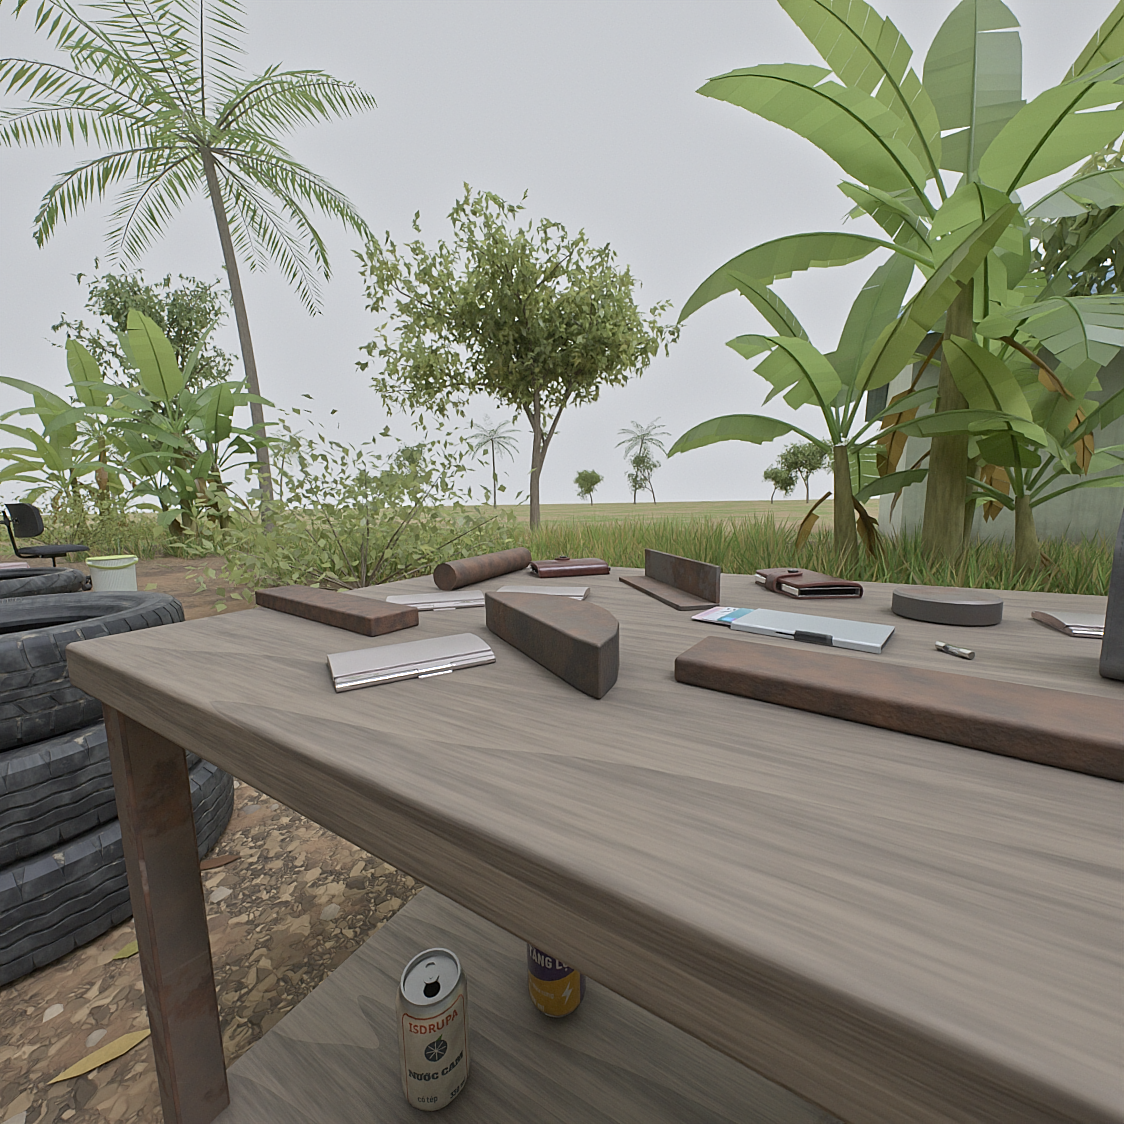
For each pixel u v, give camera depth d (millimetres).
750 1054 113
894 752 191
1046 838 142
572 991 516
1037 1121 85
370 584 4614
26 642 844
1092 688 249
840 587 477
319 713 237
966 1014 94
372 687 270
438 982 452
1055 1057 87
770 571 551
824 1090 105
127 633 398
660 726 217
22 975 817
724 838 144
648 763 186
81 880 861
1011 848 138
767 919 116
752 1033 112
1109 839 141
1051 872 129
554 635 278
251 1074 476
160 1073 427
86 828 882
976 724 190
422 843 168
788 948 109
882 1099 99
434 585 603
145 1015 765
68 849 860
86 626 923
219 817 1138
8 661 822
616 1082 464
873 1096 99
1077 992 98
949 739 196
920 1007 96
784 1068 109
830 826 149
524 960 589
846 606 444
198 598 4309
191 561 7345
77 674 361
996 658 297
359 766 189
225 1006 777
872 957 106
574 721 223
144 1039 731
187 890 414
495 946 609
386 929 636
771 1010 109
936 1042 92
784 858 136
